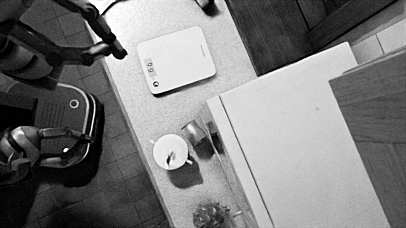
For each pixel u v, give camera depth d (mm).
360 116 227
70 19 1643
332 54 534
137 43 767
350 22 545
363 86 210
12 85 1347
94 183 1606
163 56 754
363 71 203
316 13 718
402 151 199
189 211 757
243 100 512
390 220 246
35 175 1576
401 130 191
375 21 507
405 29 448
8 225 1548
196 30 767
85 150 1413
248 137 509
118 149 1630
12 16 244
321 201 516
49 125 1352
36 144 501
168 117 765
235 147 507
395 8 459
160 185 753
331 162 522
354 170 526
